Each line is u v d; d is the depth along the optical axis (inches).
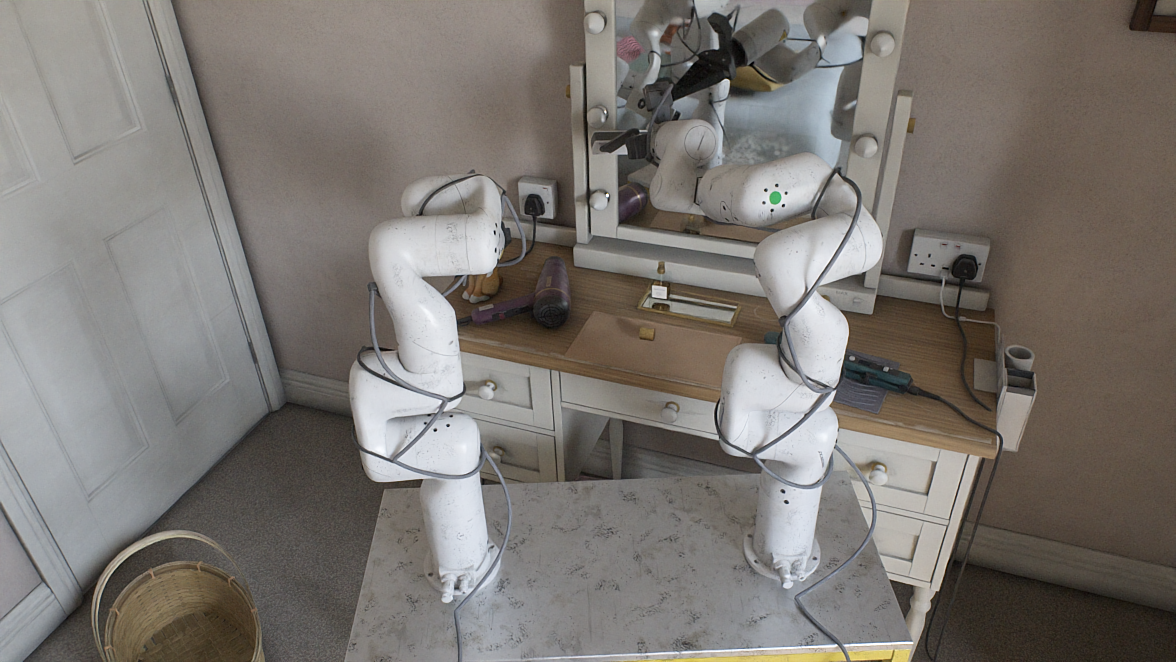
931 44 63.57
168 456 95.43
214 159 93.20
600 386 68.62
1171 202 63.80
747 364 47.22
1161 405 72.56
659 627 52.78
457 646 52.05
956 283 72.93
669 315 72.66
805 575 55.47
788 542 54.23
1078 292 69.79
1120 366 71.95
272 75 85.62
